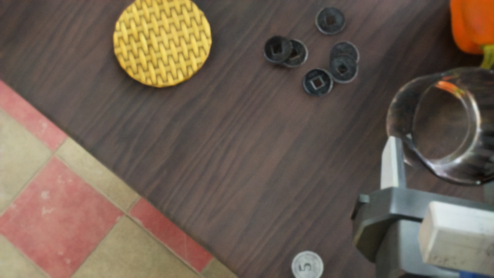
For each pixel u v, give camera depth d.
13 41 0.832
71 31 0.831
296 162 0.803
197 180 0.803
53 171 1.824
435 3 0.824
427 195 0.553
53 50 0.829
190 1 0.827
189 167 0.805
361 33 0.822
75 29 0.832
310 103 0.812
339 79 0.811
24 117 1.846
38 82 0.824
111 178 1.817
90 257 1.791
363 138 0.805
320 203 0.796
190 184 0.803
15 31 0.833
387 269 0.529
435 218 0.450
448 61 0.814
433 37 0.819
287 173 0.801
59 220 1.806
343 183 0.798
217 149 0.807
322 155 0.803
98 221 1.803
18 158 1.831
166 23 0.823
